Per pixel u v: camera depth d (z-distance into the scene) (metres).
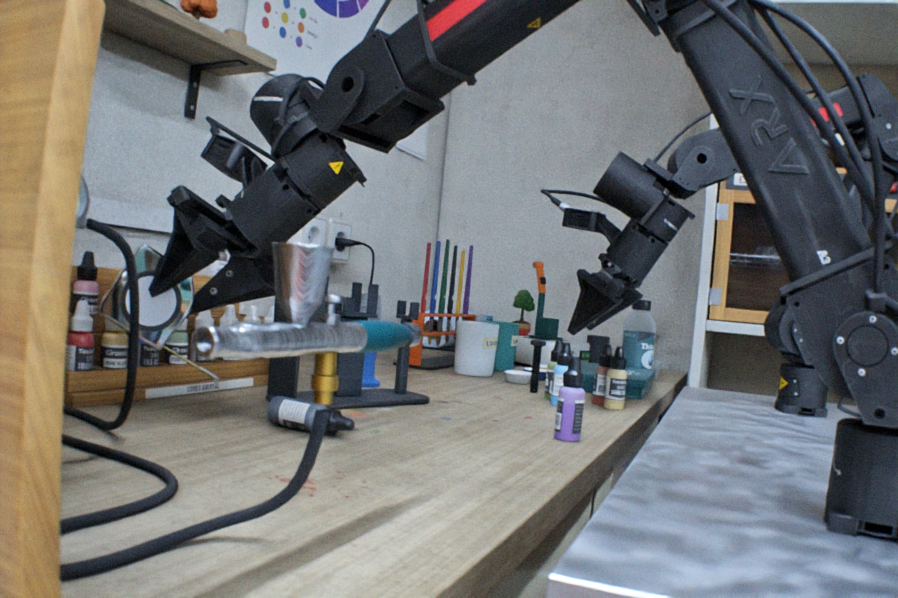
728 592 0.262
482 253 1.727
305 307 0.287
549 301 1.654
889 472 0.328
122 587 0.257
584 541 0.316
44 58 0.165
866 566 0.294
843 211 0.350
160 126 0.929
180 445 0.487
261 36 1.093
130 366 0.437
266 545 0.324
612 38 1.608
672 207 0.806
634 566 0.287
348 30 1.322
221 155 0.599
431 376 1.033
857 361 0.331
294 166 0.554
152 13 0.758
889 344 0.323
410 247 1.657
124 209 0.869
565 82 1.653
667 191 0.803
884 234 0.316
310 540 0.338
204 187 1.022
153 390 0.639
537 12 0.481
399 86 0.504
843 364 0.335
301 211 0.564
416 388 0.897
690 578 0.276
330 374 0.312
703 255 1.185
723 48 0.387
